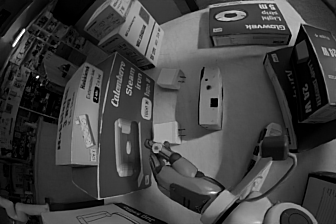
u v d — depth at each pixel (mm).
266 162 68
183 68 338
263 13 219
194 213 222
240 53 269
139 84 310
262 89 226
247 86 244
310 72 100
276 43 220
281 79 175
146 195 287
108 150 207
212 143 252
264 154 69
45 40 2294
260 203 70
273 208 60
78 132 168
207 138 260
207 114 211
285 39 196
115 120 232
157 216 256
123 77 264
